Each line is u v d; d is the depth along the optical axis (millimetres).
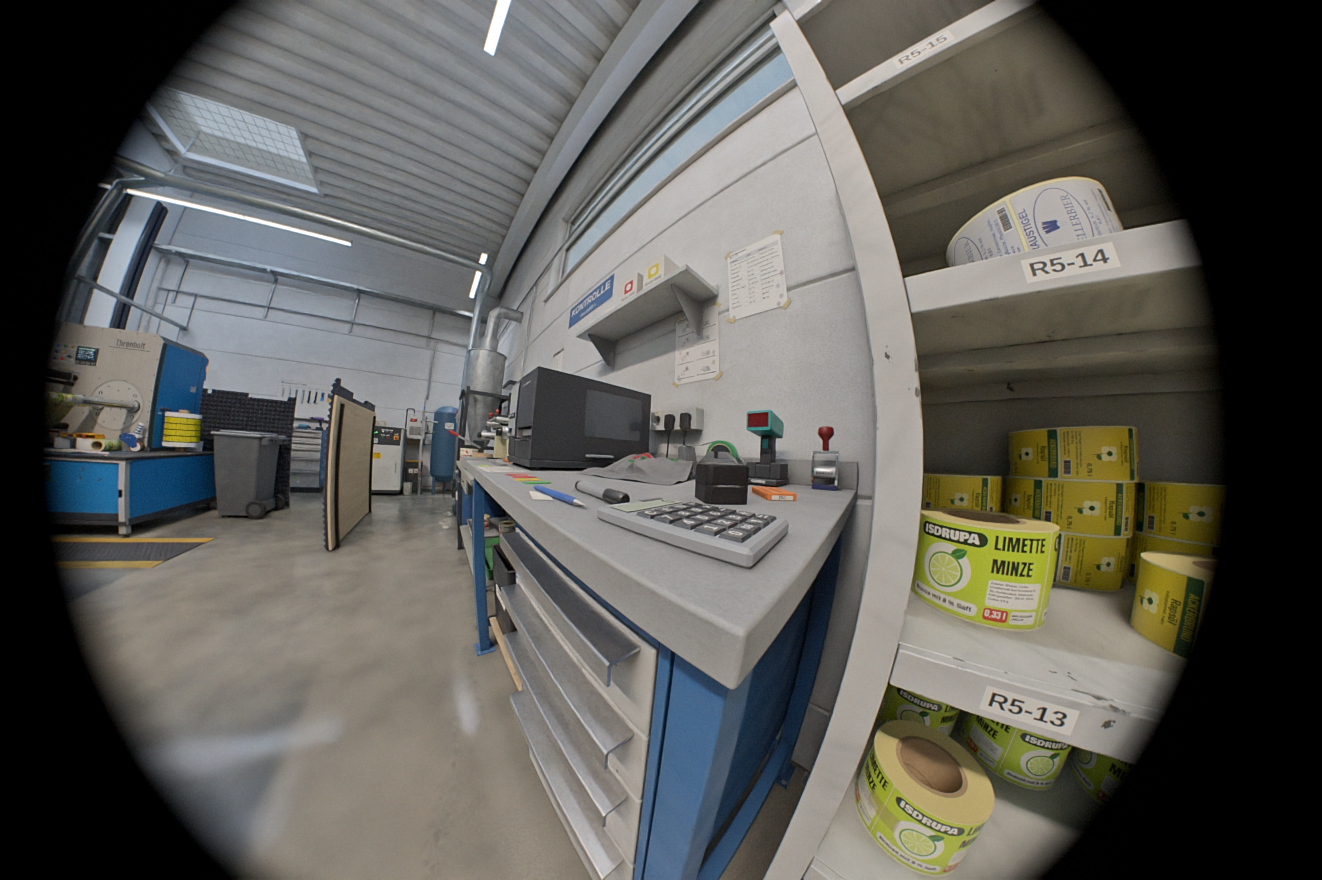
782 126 653
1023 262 98
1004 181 180
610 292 1472
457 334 4565
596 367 1518
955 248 181
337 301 3089
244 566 900
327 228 2786
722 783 139
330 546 1400
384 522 2245
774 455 618
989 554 153
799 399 661
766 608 96
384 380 3727
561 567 295
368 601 1039
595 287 1637
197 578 650
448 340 4457
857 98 169
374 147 1967
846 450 561
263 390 2441
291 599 836
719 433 859
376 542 1756
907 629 170
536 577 278
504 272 4200
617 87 1476
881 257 179
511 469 651
